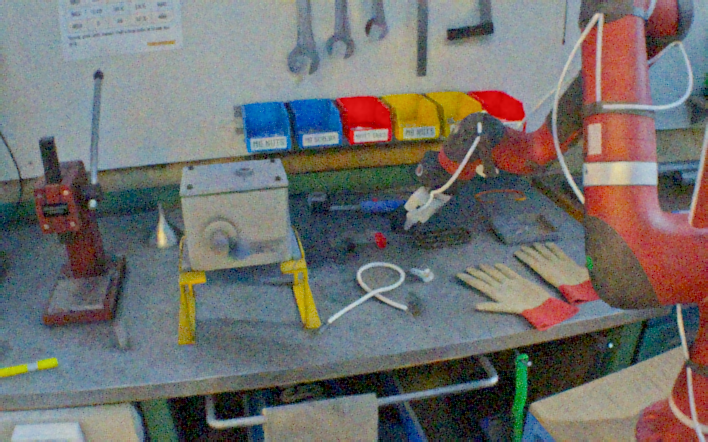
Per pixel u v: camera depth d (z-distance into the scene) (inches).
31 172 55.36
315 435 36.12
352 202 60.40
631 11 28.58
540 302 42.52
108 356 37.36
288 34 55.60
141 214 58.34
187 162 59.51
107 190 58.79
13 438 32.58
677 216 30.43
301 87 58.10
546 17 60.23
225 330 40.36
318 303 43.46
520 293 43.77
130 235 53.99
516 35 60.43
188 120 56.99
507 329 39.98
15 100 52.06
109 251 51.07
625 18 28.78
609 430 35.66
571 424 36.52
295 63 55.09
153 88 54.90
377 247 51.41
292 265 38.68
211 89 56.23
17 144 53.86
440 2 57.31
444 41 59.14
